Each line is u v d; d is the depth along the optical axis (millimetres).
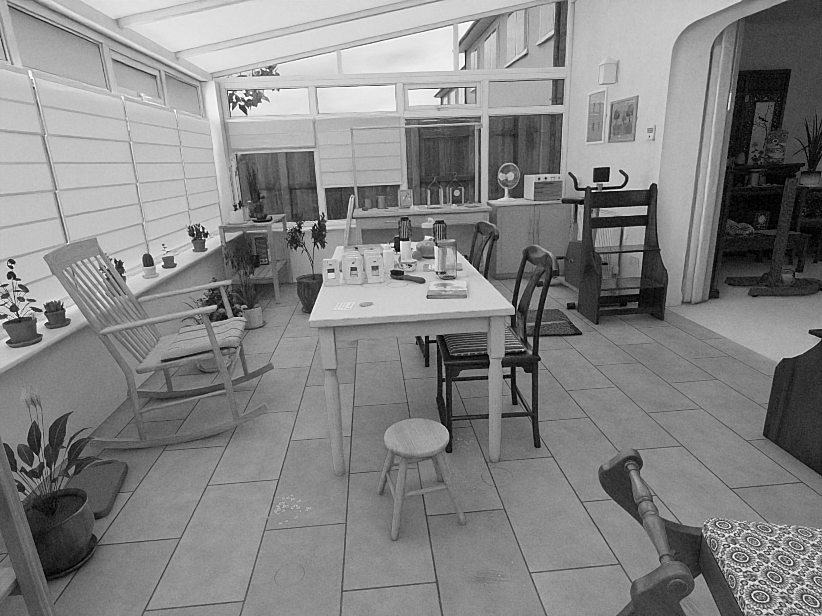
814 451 1968
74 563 1650
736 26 3554
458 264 2645
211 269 4503
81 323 2334
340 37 4825
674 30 3533
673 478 1971
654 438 2250
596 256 4155
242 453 2272
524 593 1481
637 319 3851
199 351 2330
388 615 1429
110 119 3073
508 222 5092
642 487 988
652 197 3814
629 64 4157
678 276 4083
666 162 3806
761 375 2822
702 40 3545
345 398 2761
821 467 1941
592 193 3809
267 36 4122
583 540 1675
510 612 1422
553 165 5855
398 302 2017
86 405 2480
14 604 1520
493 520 1785
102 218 2944
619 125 4372
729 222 5143
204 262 4329
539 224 5124
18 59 2348
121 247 3163
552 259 2018
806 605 870
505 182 5225
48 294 2431
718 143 3776
